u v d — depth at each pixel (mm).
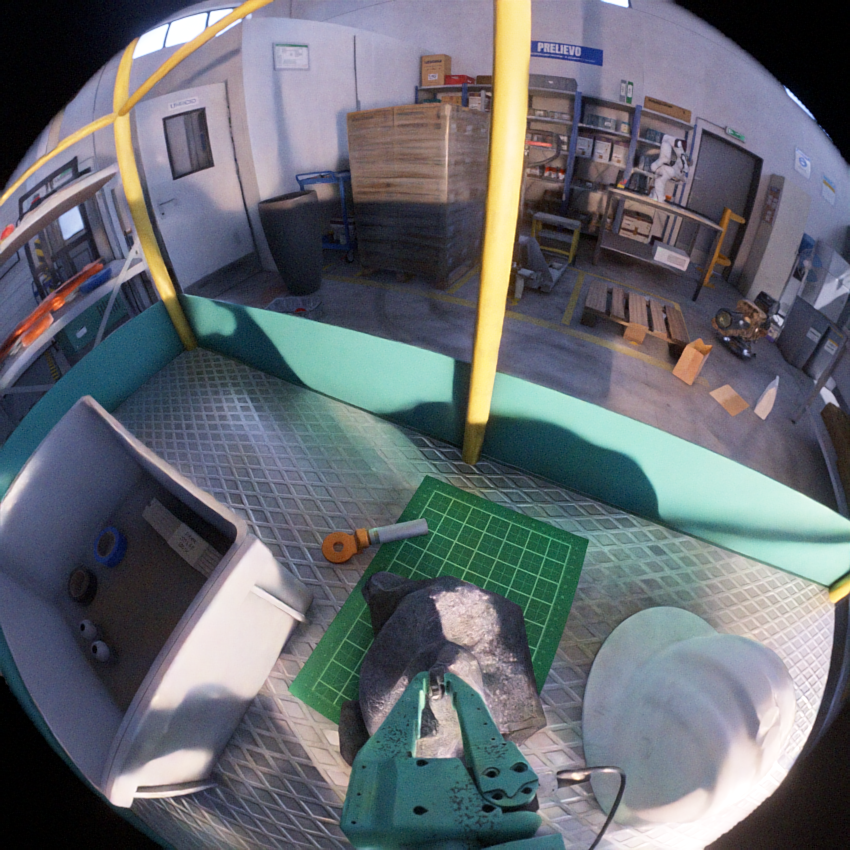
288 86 1812
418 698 128
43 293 1378
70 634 223
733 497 291
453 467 439
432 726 155
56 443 260
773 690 116
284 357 524
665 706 170
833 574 241
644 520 378
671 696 173
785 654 216
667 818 96
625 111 2635
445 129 1561
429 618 251
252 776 184
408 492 413
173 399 536
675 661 207
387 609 293
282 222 1916
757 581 298
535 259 2346
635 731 179
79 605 258
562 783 76
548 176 3460
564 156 3527
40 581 227
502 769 76
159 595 296
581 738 219
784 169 1756
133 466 394
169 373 594
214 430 482
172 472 223
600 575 335
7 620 96
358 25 2671
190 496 236
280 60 1535
